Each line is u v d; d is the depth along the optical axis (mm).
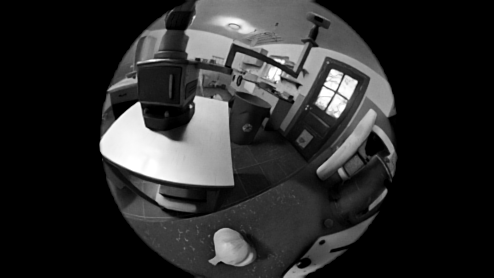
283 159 1739
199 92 3002
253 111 1206
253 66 3478
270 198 169
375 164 97
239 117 1311
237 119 1343
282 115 2331
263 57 253
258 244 90
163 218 420
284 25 1070
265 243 93
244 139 1542
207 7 596
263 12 795
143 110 188
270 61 263
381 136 136
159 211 447
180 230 70
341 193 173
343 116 1245
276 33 1571
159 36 1156
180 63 156
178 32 104
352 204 117
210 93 3265
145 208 364
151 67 123
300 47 1668
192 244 60
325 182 262
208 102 494
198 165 202
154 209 427
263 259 65
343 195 161
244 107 1191
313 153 1835
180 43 139
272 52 2516
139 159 128
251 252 55
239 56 3718
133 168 103
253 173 1262
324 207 174
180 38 126
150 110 204
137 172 107
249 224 117
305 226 126
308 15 99
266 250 81
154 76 145
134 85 396
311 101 1797
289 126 2347
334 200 176
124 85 287
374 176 86
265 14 854
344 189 171
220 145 281
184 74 181
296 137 2191
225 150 273
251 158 1476
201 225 92
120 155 89
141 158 133
